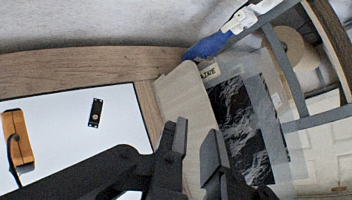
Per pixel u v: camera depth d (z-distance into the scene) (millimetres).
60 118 256
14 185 174
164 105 359
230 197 62
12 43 256
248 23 336
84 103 290
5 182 166
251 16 311
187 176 336
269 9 408
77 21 300
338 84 879
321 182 1140
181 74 301
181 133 93
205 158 102
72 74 291
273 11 421
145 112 358
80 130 271
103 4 287
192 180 325
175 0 347
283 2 390
